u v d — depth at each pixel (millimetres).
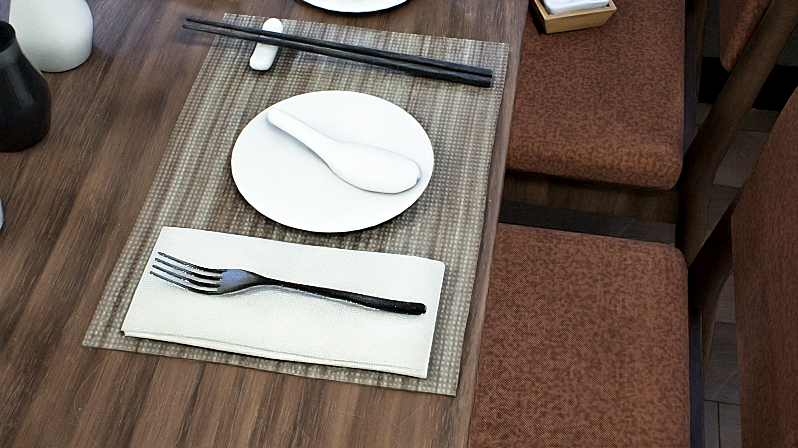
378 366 771
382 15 1046
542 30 1490
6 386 766
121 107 955
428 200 886
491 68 994
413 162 878
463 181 901
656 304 1184
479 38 1025
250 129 916
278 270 822
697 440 1148
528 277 1206
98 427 745
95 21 1033
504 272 1210
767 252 978
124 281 826
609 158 1344
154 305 799
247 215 872
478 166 912
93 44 1010
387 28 1033
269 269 823
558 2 1494
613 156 1343
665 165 1338
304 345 779
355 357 773
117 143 926
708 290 1229
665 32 1491
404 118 928
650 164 1339
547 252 1230
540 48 1465
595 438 1074
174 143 924
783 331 896
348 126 928
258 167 890
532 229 1257
